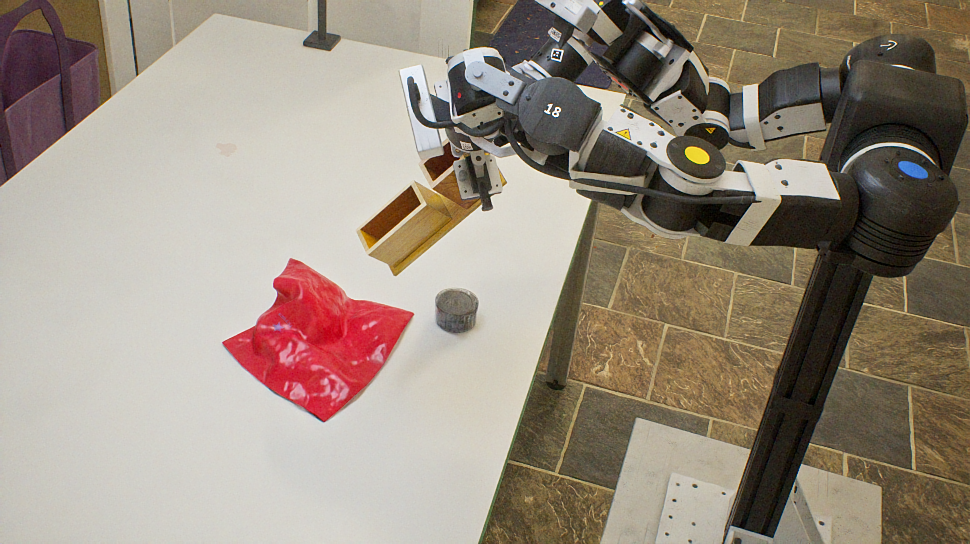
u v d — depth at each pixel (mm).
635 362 2642
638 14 1226
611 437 2423
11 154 1874
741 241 1009
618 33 1256
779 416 1399
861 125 1114
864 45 1287
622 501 1644
